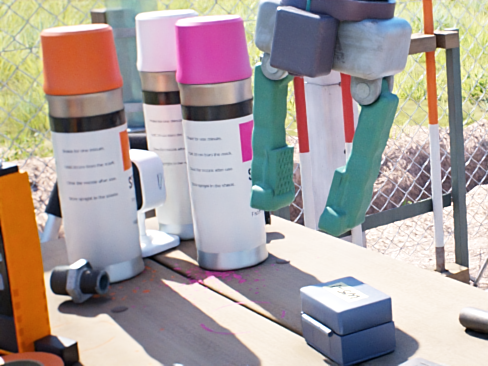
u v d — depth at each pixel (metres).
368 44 0.566
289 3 0.575
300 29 0.560
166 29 0.945
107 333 0.768
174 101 0.959
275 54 0.570
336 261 0.904
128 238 0.882
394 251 3.143
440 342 0.715
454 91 2.682
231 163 0.873
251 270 0.894
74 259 0.877
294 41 0.563
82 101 0.839
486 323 0.715
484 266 2.836
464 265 2.801
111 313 0.809
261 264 0.908
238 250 0.891
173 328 0.770
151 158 0.944
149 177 0.938
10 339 0.726
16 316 0.715
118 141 0.864
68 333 0.773
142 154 0.947
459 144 2.722
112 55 0.855
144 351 0.730
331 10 0.564
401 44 0.590
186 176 0.977
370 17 0.572
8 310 0.719
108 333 0.768
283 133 0.635
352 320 0.678
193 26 0.846
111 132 0.857
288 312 0.789
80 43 0.831
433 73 2.630
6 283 0.713
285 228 1.015
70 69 0.833
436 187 2.700
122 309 0.813
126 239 0.880
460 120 2.711
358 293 0.702
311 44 0.558
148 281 0.880
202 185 0.878
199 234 0.896
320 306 0.694
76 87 0.834
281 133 0.633
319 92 2.759
